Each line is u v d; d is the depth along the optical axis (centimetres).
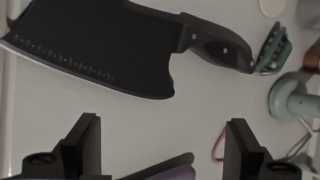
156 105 46.6
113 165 44.7
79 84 40.5
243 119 16.4
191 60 48.4
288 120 59.0
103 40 39.7
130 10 40.8
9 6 36.4
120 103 43.7
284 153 63.0
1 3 39.0
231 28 51.3
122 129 44.5
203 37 45.9
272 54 53.5
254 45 54.4
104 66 40.3
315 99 54.3
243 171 13.4
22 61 36.7
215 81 51.4
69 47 37.8
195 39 45.3
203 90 50.5
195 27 45.3
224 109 53.3
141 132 46.1
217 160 53.8
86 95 41.1
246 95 55.4
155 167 48.3
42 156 13.2
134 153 46.0
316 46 62.8
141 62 42.7
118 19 40.2
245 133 14.8
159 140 47.8
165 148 48.6
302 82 59.5
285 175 12.1
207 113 51.6
